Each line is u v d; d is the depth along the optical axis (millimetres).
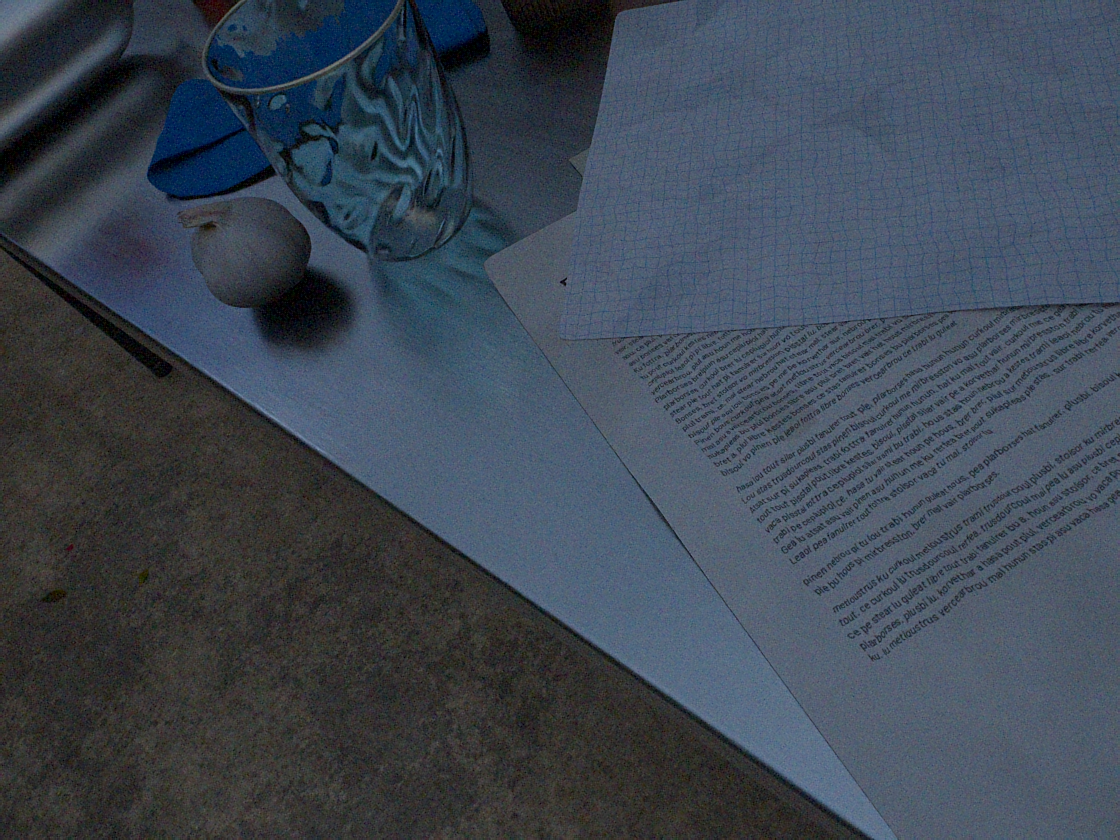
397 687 1210
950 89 315
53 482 1626
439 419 301
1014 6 331
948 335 258
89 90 512
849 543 236
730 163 324
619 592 247
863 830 199
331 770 1169
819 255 289
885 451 247
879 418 252
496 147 379
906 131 310
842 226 293
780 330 279
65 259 419
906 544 231
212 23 519
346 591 1321
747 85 347
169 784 1221
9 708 1366
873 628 222
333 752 1182
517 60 412
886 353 259
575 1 403
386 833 1103
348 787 1150
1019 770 196
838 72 336
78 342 1846
